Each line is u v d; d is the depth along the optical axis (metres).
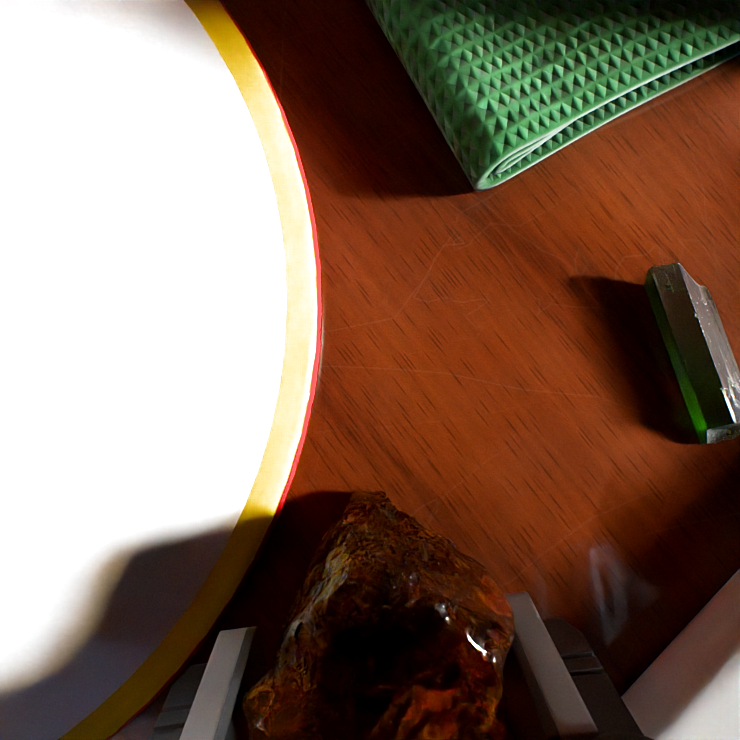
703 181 0.128
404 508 0.129
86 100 0.109
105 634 0.118
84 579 0.112
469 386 0.130
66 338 0.101
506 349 0.129
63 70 0.109
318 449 0.131
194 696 0.105
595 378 0.128
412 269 0.132
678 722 0.108
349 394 0.131
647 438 0.126
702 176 0.128
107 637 0.119
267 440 0.124
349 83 0.135
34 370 0.099
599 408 0.127
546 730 0.083
